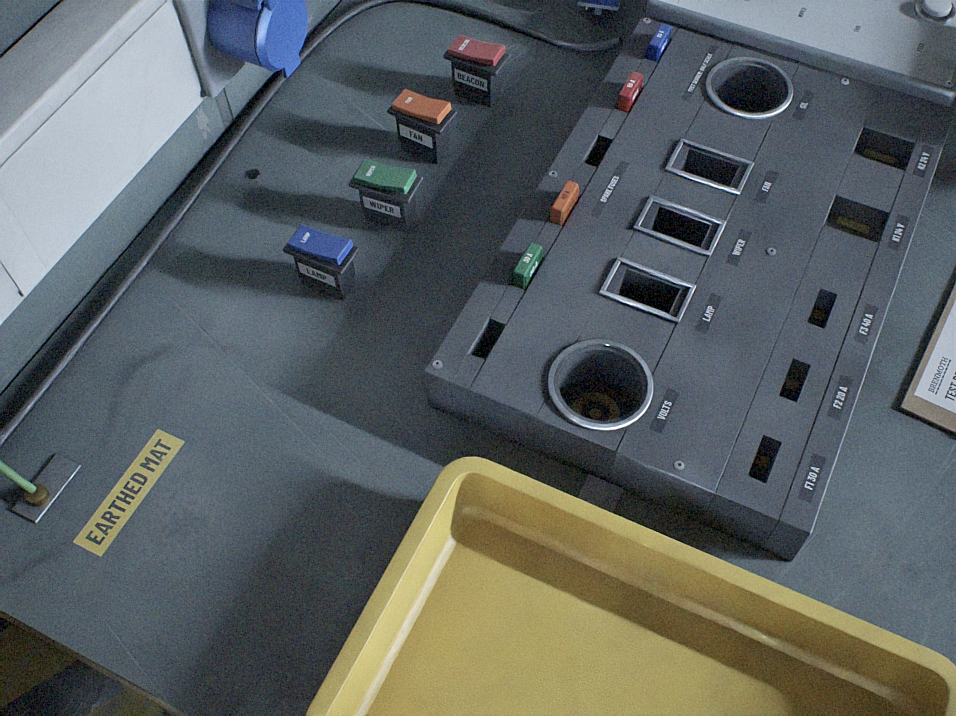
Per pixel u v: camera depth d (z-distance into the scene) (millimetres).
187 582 619
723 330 660
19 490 654
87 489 654
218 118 809
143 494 651
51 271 696
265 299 734
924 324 717
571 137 754
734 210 715
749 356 649
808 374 642
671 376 642
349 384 694
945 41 789
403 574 575
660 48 793
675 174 734
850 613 605
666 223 729
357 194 787
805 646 585
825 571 619
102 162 625
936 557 624
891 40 790
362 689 572
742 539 628
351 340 714
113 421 681
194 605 612
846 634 556
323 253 693
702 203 719
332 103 841
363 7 895
